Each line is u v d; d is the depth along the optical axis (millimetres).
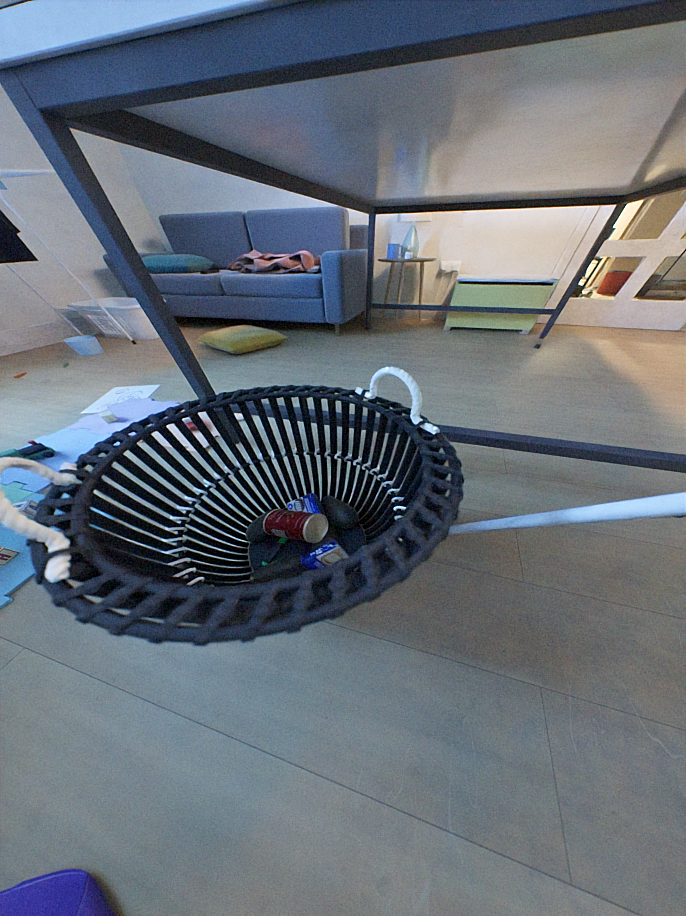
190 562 410
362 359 1559
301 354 1645
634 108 436
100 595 199
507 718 375
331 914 266
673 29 274
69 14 267
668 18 214
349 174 815
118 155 1975
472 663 424
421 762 344
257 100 395
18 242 1243
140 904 272
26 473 786
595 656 429
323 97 390
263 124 472
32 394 1237
